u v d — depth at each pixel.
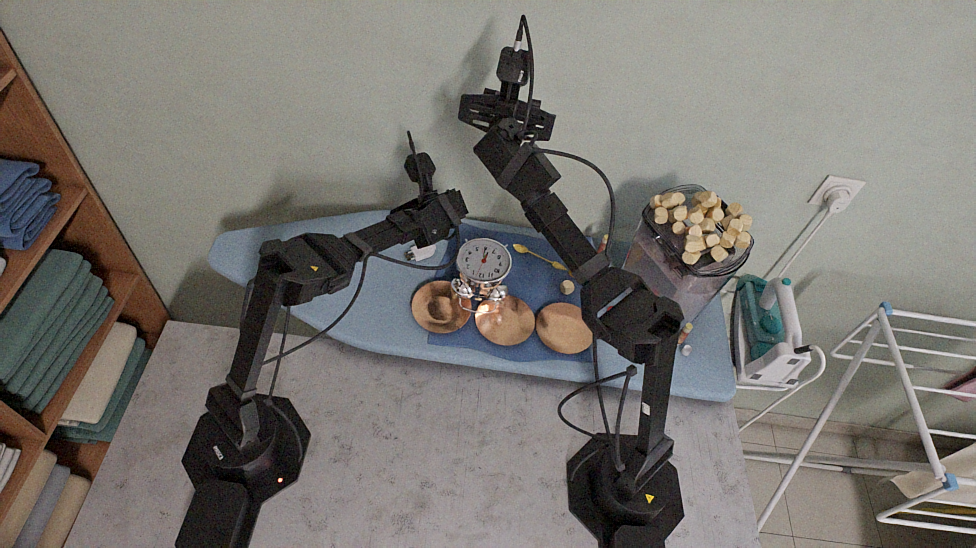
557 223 0.792
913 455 2.028
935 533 1.866
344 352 1.152
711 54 0.997
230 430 0.897
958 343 1.565
